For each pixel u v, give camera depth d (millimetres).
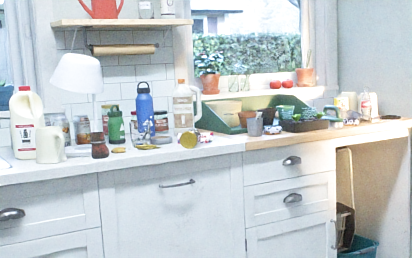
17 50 2445
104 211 1994
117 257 2042
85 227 1964
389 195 2990
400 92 2890
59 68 2013
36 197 1870
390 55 2918
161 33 2656
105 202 1992
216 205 2252
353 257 2812
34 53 2431
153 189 2095
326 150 2518
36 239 1882
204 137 2235
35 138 1927
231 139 2327
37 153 1927
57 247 1920
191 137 2120
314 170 2495
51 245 1908
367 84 3088
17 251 1850
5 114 2320
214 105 2634
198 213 2211
